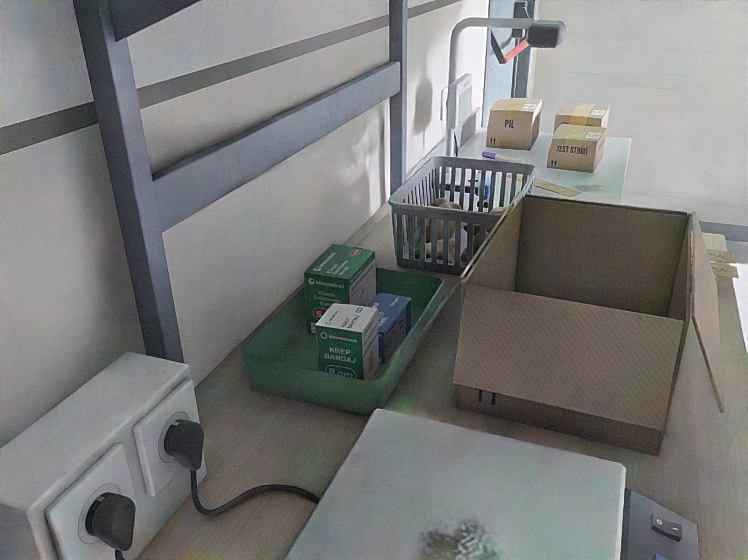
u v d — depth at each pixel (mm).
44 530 534
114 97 633
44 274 646
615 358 717
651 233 981
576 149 1835
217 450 792
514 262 1062
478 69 2216
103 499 568
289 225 1108
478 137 2192
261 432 819
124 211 691
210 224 893
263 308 1067
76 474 557
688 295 738
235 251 962
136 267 720
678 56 3122
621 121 3328
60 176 646
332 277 952
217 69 856
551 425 811
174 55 775
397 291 1085
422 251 1184
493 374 767
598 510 621
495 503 629
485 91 2342
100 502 566
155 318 744
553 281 1073
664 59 3147
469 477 660
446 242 1157
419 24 1579
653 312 1031
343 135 1260
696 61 3105
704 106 3173
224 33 860
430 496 638
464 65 2035
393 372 859
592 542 588
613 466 671
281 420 839
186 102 807
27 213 617
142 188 684
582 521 609
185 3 579
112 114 643
